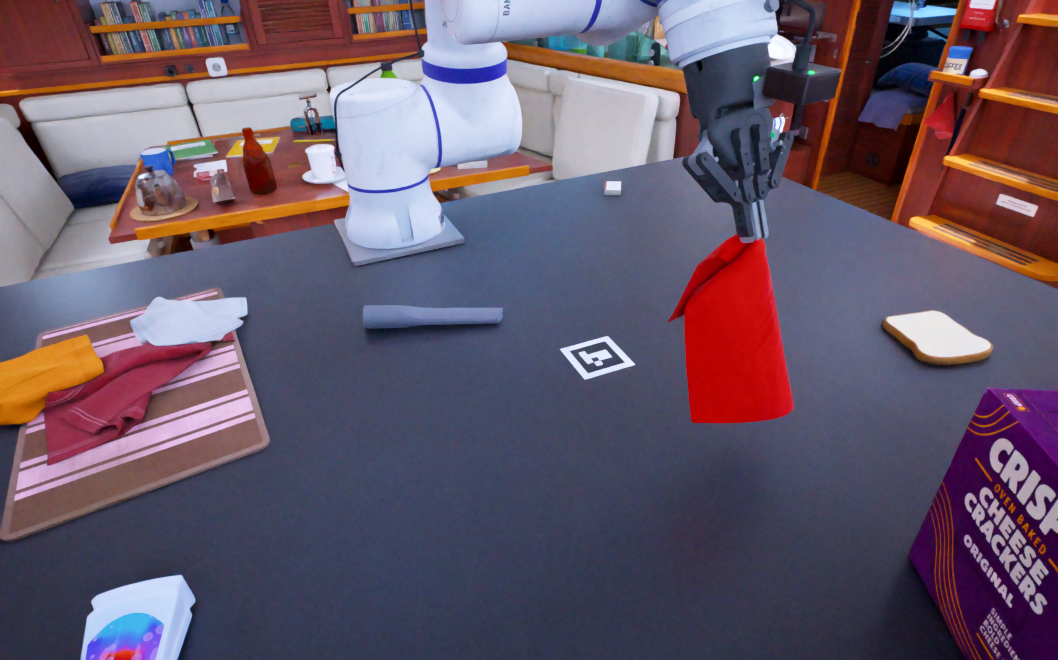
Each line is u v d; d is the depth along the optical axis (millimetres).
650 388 814
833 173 3984
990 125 2514
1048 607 408
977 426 484
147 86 2873
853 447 712
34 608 571
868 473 678
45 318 1018
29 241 2142
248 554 614
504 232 1251
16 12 2608
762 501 650
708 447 719
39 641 544
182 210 1854
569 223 1279
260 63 3038
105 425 770
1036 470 422
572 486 676
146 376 842
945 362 832
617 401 794
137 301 1057
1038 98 2325
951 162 2555
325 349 916
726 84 527
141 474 706
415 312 948
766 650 517
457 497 668
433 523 639
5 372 887
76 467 719
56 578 598
